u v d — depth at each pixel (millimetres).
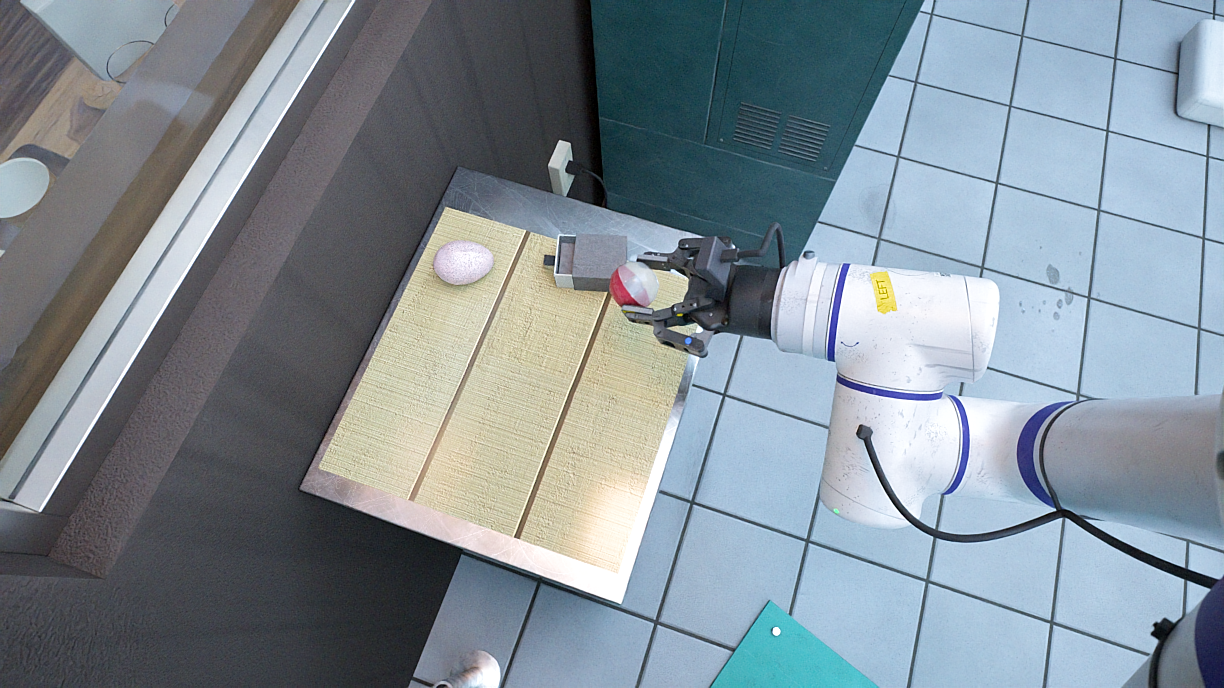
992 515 1716
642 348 900
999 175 2061
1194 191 2035
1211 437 399
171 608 685
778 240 710
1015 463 607
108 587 594
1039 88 2171
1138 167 2066
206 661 771
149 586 644
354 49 787
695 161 1575
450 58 896
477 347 903
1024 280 1940
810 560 1684
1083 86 2172
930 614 1638
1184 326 1886
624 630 1633
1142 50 2220
